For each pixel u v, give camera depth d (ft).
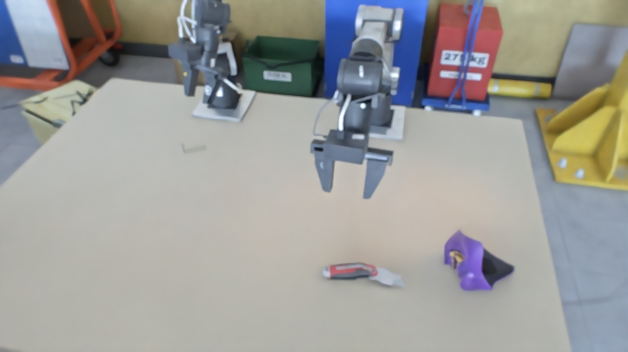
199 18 3.607
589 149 7.385
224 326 2.803
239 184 3.741
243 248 3.249
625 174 7.080
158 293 2.987
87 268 3.146
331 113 4.465
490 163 3.875
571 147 7.428
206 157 4.004
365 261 3.146
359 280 3.032
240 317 2.847
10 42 8.256
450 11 7.718
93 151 4.096
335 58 8.104
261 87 8.974
